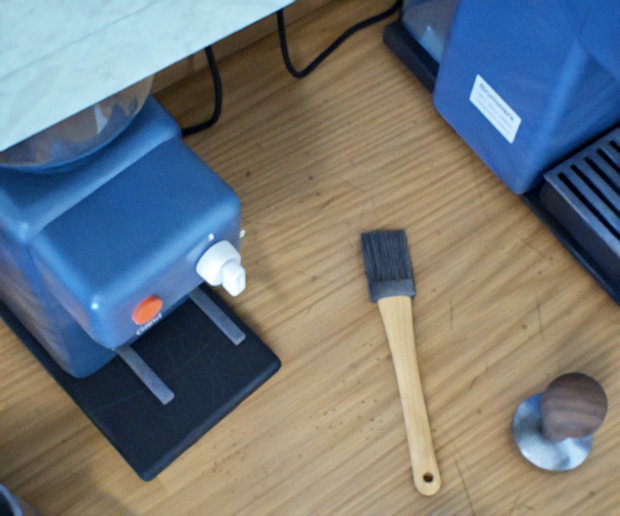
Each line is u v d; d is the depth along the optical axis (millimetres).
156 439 689
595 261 780
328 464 710
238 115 847
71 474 697
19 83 268
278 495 698
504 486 709
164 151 553
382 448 717
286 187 816
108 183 541
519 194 824
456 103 807
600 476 716
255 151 831
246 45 880
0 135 280
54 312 602
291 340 753
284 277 777
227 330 643
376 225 804
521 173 781
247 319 759
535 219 814
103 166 541
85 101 291
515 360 755
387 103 861
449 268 789
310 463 709
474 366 751
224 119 844
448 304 774
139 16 277
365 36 894
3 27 246
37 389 725
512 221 812
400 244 789
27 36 254
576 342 764
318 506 695
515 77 721
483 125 790
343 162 830
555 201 781
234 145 833
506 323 769
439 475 704
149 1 272
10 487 691
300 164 827
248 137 837
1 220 527
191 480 699
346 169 827
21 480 693
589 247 773
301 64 876
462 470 713
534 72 699
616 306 780
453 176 829
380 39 894
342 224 802
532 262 795
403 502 700
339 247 792
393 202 815
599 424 657
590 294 784
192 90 857
